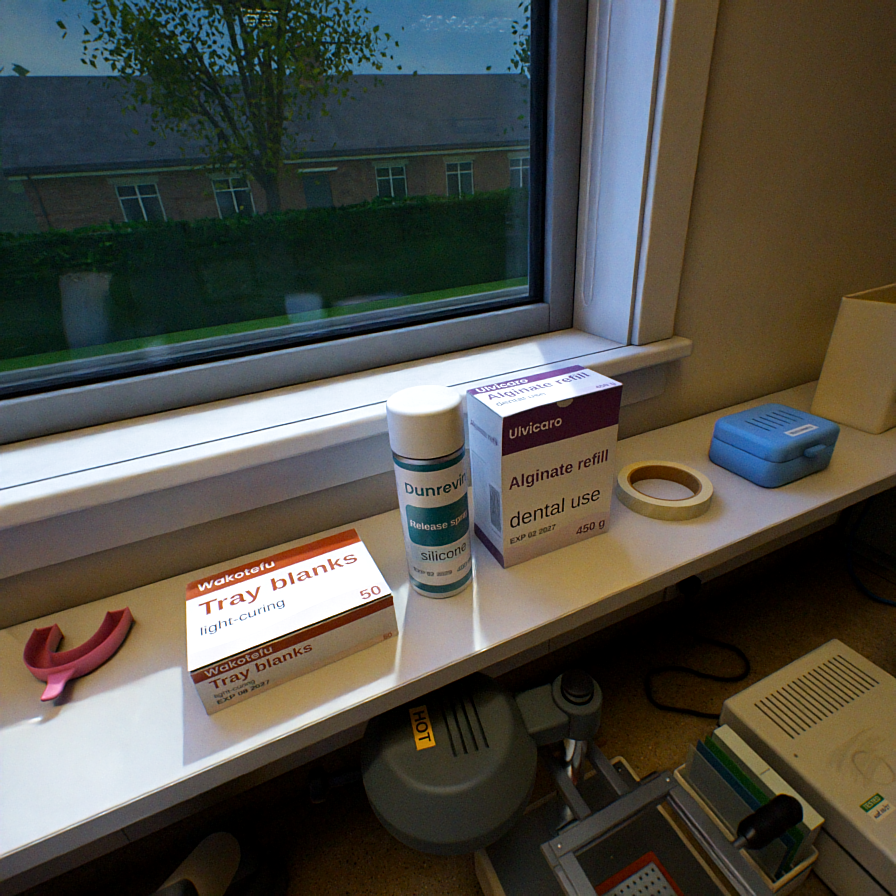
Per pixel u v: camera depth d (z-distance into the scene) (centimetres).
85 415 54.6
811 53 60.6
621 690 84.6
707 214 63.9
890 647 88.1
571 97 62.4
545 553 52.4
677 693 83.4
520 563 51.5
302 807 72.0
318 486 55.4
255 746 36.4
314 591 43.0
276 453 49.4
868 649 88.1
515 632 43.7
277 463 52.4
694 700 82.1
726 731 64.2
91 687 41.9
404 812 40.8
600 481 51.2
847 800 55.8
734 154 61.9
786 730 63.1
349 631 41.7
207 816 67.5
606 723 79.7
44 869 56.9
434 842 39.9
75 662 41.8
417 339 66.9
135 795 33.9
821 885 60.1
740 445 61.1
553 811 59.0
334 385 61.5
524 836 57.6
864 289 83.4
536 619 44.8
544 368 61.3
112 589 51.8
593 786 61.8
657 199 58.3
